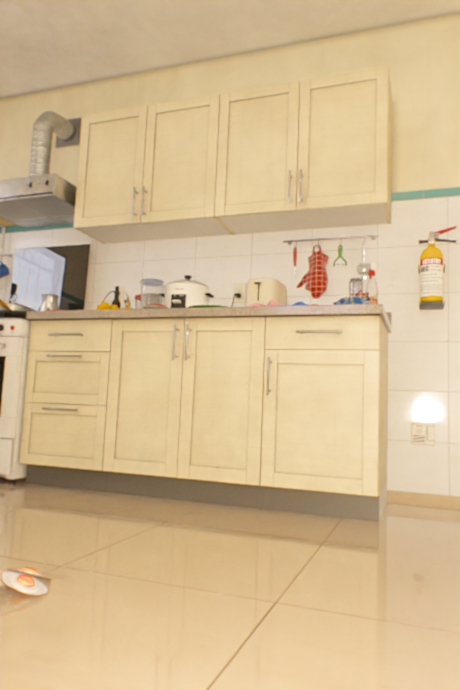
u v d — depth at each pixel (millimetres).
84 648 1008
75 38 3286
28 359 2895
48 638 1043
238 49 3324
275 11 2991
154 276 3366
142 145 3130
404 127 2966
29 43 3351
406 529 2148
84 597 1266
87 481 2758
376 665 990
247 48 3311
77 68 3584
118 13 3058
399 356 2820
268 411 2420
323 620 1190
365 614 1235
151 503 2465
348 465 2284
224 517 2228
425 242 2773
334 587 1413
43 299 3298
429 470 2705
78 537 1809
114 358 2719
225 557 1648
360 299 2371
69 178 3689
